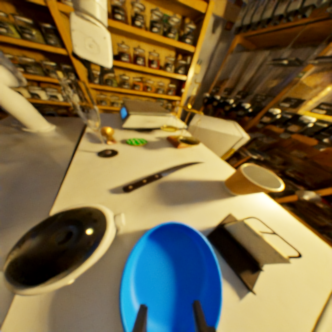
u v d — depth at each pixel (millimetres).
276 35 861
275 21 687
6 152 376
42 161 368
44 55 966
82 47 288
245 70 1284
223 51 1221
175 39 903
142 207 236
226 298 150
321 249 223
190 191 292
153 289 143
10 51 910
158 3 831
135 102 609
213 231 216
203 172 367
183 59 1191
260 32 843
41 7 719
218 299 131
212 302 133
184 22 966
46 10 748
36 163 358
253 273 173
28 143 432
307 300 161
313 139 727
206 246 173
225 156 885
